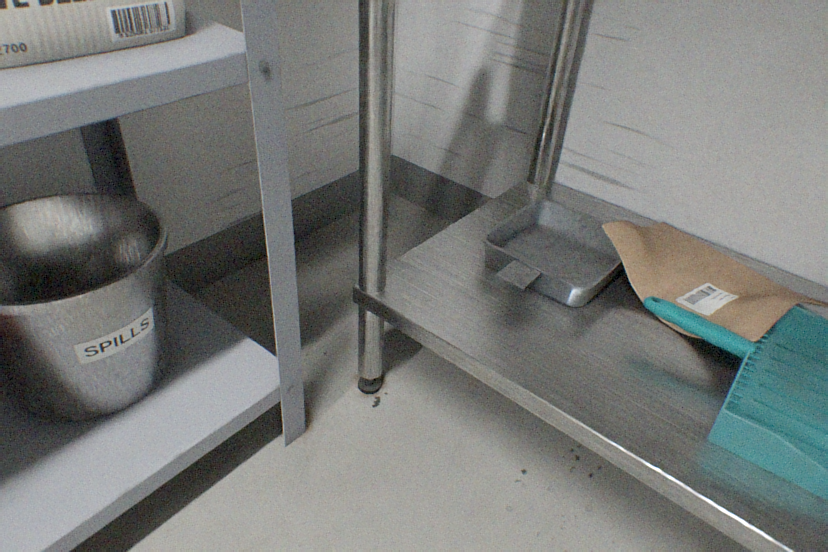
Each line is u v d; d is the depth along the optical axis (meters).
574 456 0.913
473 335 0.807
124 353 0.731
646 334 0.831
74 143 0.883
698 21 0.927
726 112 0.953
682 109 0.991
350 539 0.791
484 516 0.827
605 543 0.809
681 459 0.673
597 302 0.879
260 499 0.828
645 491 0.875
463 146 1.299
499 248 0.892
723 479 0.657
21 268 0.795
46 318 0.648
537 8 1.074
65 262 0.829
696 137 0.995
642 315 0.863
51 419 0.765
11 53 0.494
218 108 1.034
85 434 0.750
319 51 1.149
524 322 0.834
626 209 1.122
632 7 0.976
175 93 0.540
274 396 0.827
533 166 1.133
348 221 1.384
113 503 0.687
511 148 1.224
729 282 0.932
